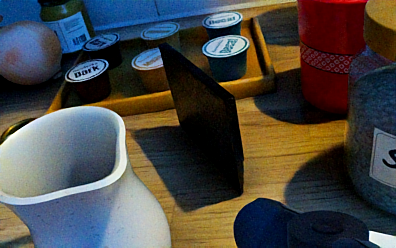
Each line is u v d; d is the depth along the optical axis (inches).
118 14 21.19
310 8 10.23
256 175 10.23
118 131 6.53
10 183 6.65
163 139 12.29
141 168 11.35
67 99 15.21
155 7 20.75
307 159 10.34
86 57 17.99
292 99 12.71
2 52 15.57
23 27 15.85
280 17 18.35
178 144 11.93
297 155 10.54
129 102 13.40
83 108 7.39
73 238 6.29
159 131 12.68
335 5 9.59
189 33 17.62
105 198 6.09
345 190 9.23
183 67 9.64
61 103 14.74
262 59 14.67
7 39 15.55
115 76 16.04
